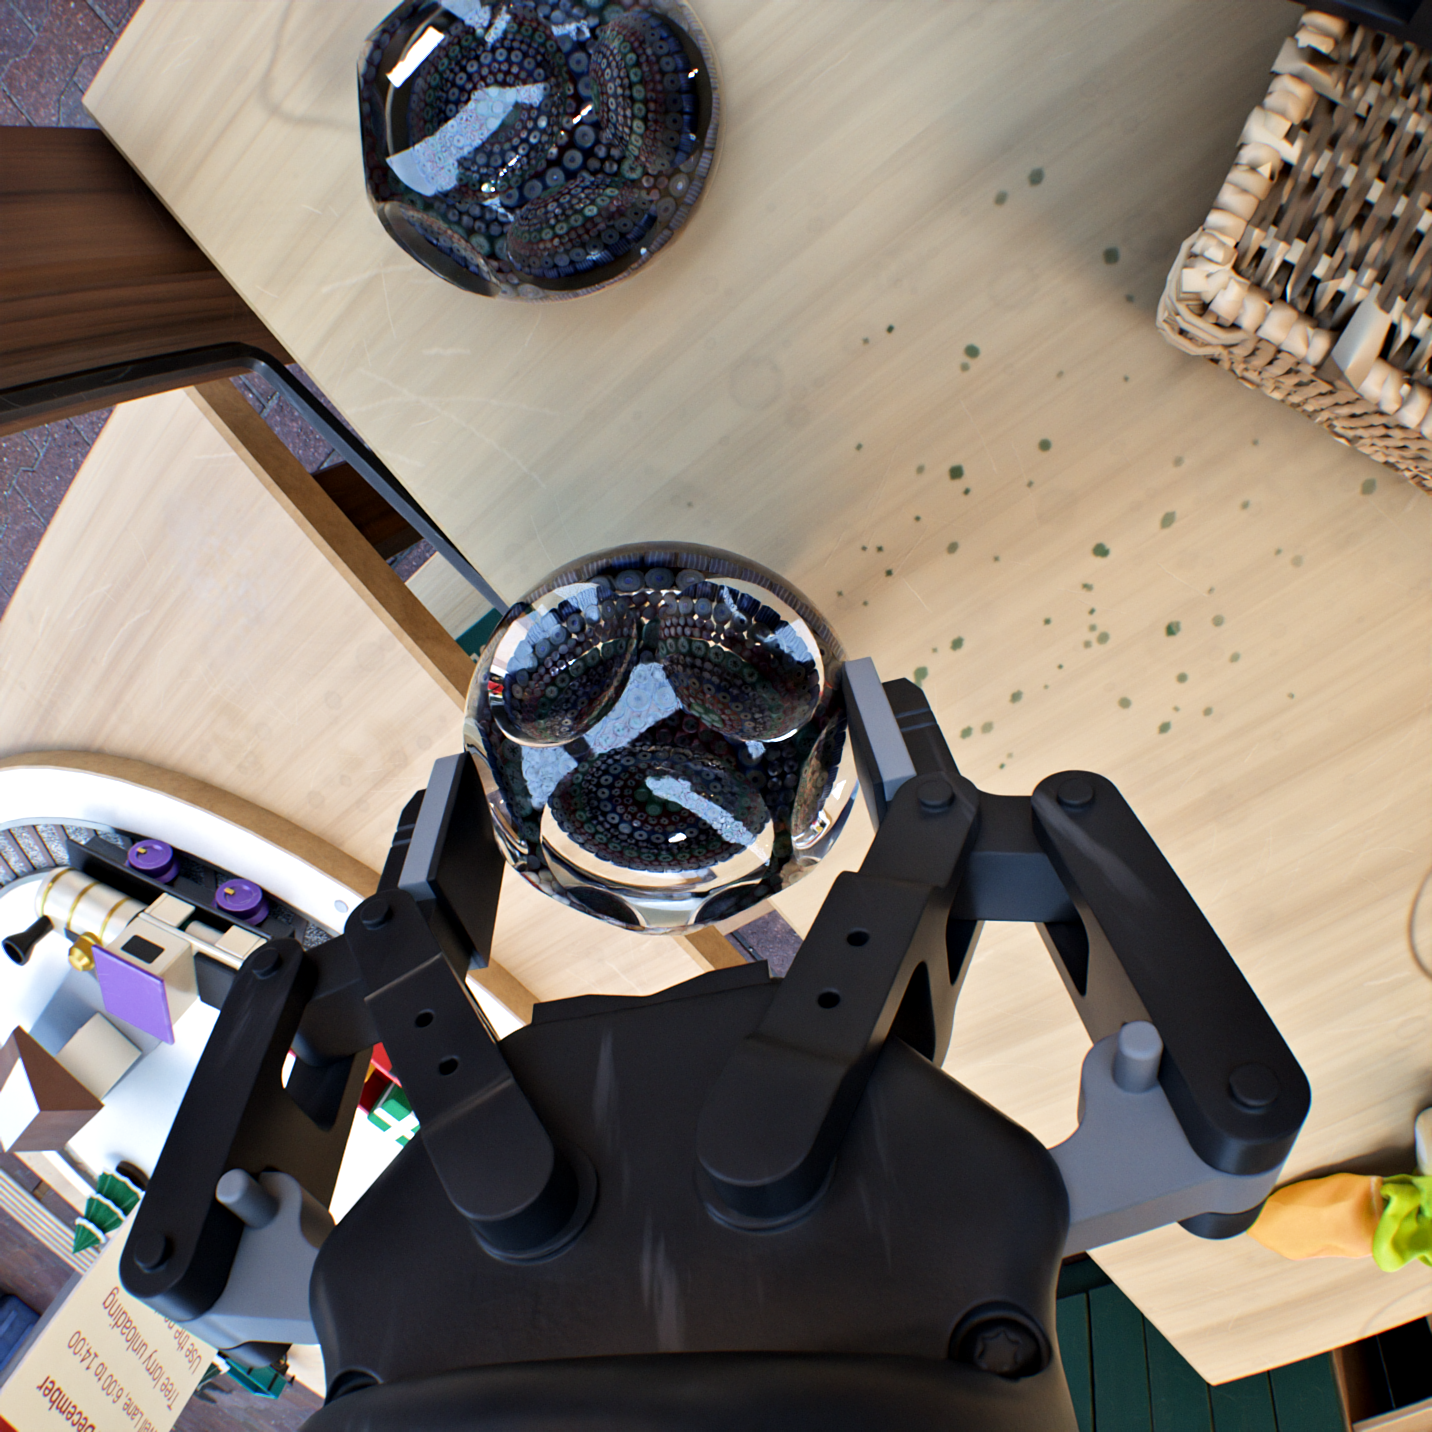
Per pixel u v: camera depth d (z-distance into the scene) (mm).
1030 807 126
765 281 175
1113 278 159
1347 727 187
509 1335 80
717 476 197
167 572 367
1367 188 72
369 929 133
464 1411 52
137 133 184
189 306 220
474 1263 88
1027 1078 257
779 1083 88
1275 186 78
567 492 206
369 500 414
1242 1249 276
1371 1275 271
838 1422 51
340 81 171
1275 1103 78
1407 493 161
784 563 203
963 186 158
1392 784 190
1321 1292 280
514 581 220
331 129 177
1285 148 75
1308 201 77
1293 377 110
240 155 183
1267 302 82
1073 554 186
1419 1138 226
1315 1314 287
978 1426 54
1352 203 74
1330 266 77
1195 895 217
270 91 174
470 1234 90
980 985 245
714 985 112
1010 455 180
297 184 184
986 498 186
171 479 344
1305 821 200
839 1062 89
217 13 167
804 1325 75
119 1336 407
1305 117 74
